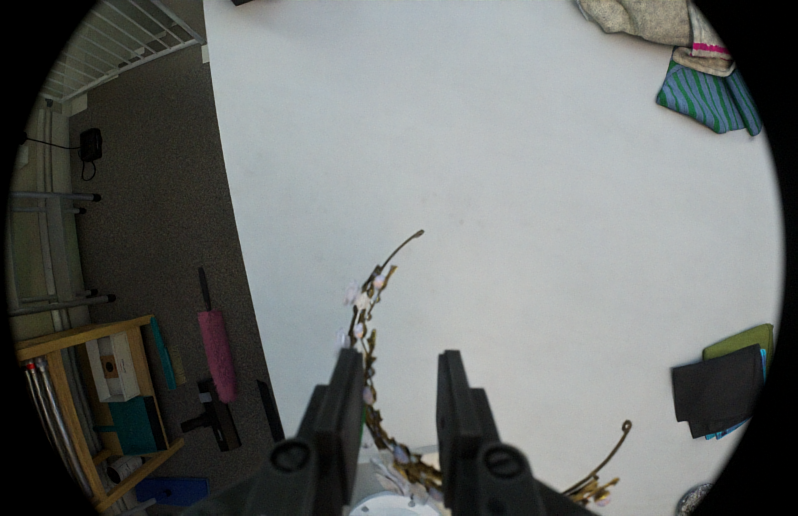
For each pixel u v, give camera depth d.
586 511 0.063
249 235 0.397
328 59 0.381
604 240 0.363
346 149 0.383
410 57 0.373
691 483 0.361
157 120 1.216
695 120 0.347
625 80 0.353
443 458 0.093
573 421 0.373
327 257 0.390
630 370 0.365
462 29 0.367
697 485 0.360
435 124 0.374
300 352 0.397
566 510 0.064
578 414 0.372
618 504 0.371
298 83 0.385
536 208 0.368
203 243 1.215
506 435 0.380
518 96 0.365
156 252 1.234
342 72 0.381
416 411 0.388
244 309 1.210
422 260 0.381
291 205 0.391
